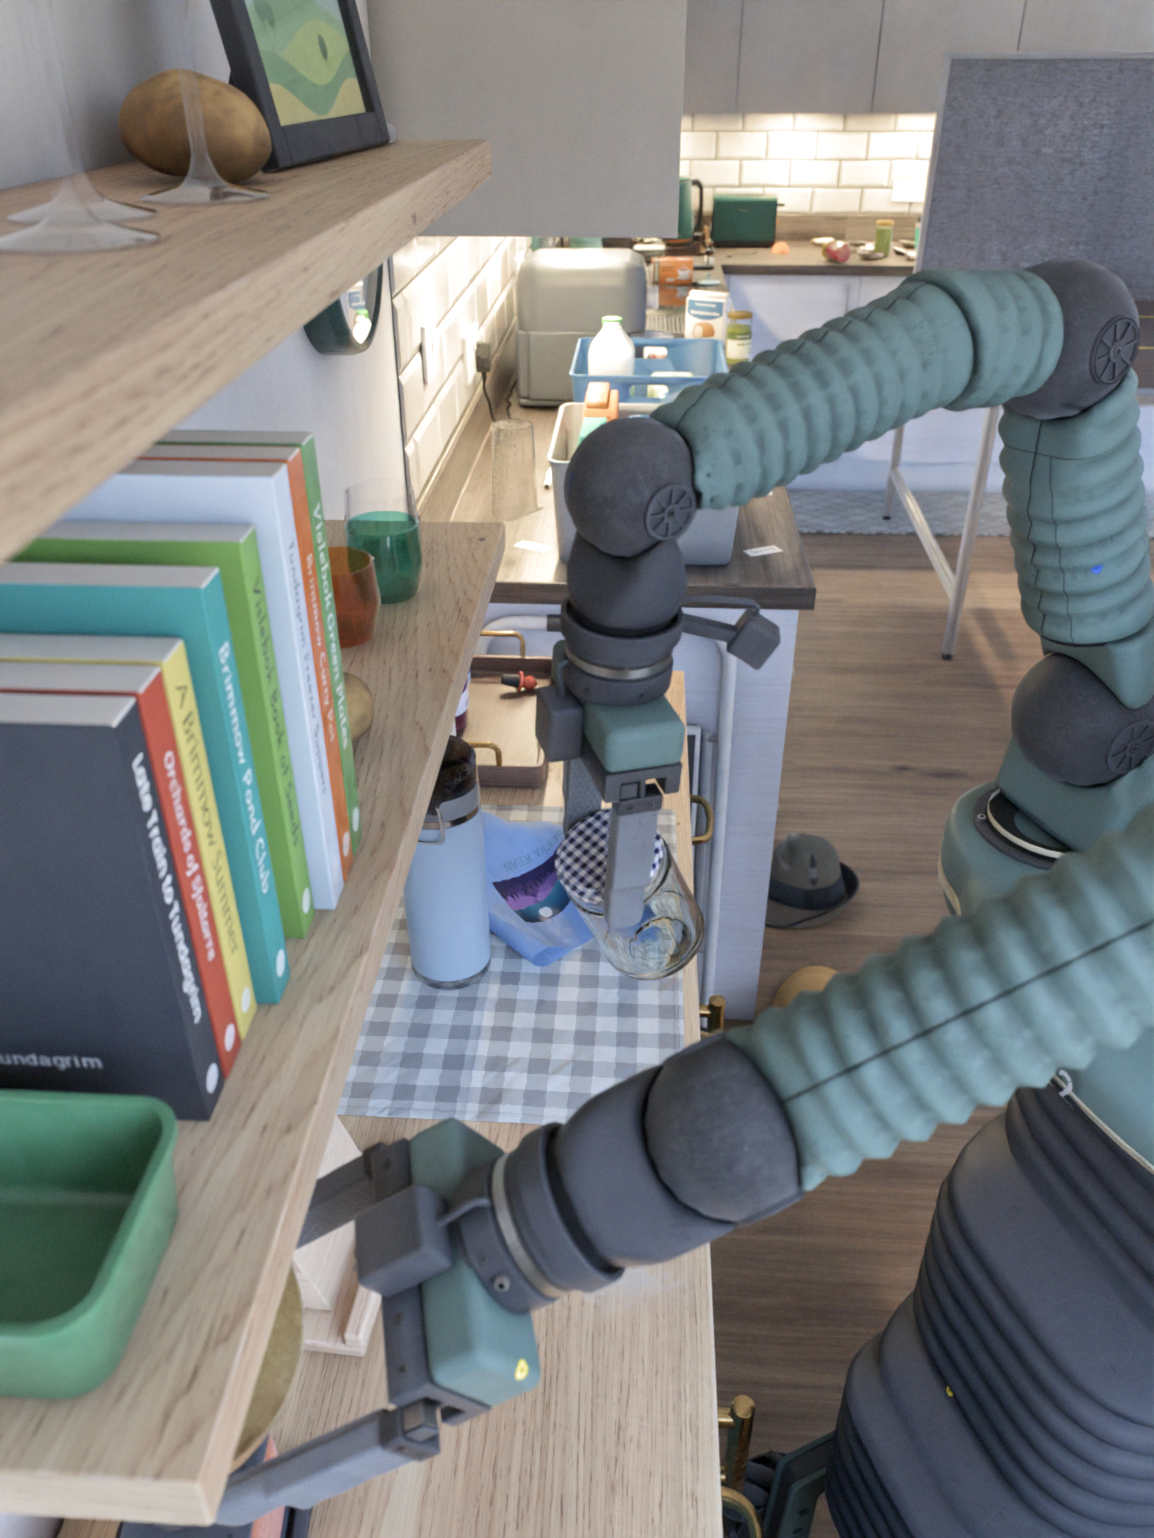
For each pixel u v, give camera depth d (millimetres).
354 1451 467
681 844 1363
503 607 1831
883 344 621
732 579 1809
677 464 583
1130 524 772
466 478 2209
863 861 2710
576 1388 811
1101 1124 754
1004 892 900
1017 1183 1000
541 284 2511
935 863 2703
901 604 3957
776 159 4781
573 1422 791
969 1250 986
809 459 629
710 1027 1514
